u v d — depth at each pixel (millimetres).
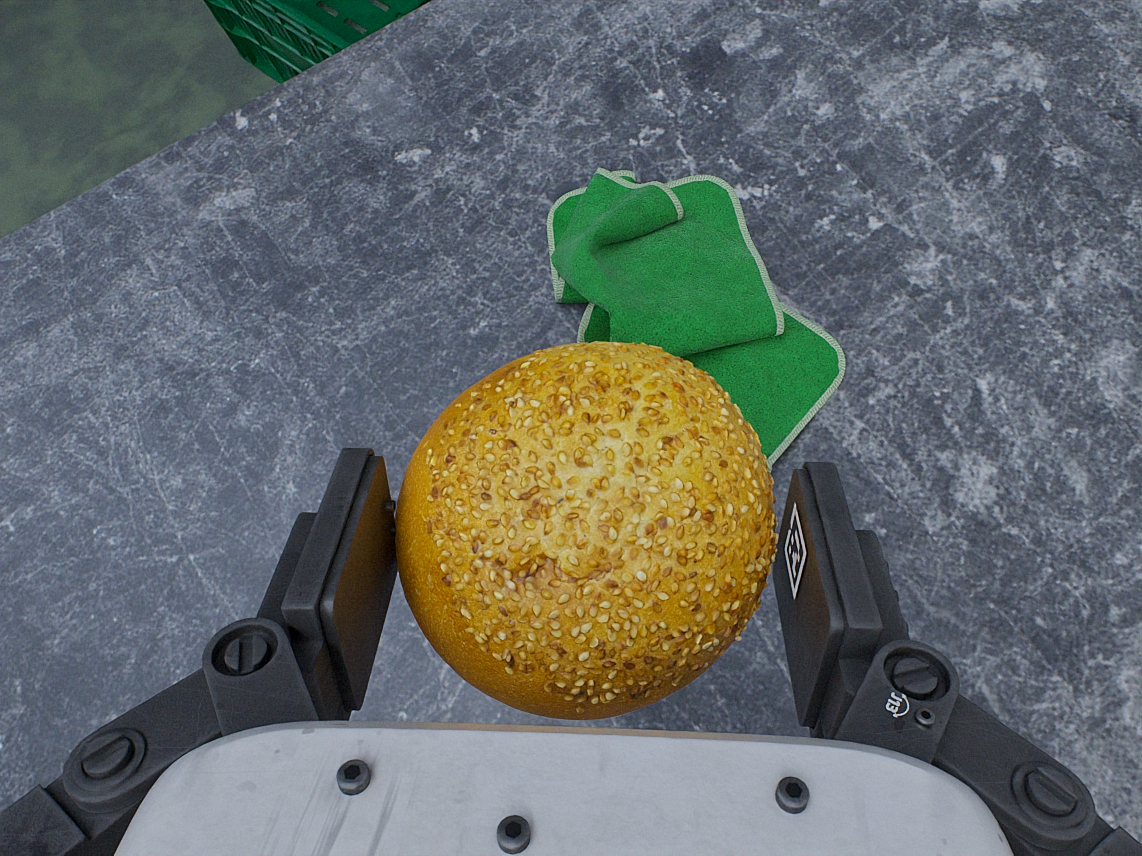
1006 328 417
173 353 481
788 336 425
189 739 124
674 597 152
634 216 430
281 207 503
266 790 98
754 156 469
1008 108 456
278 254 493
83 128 1721
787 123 473
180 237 507
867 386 417
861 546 154
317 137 517
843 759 101
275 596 144
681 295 418
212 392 469
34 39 1825
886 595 146
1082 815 116
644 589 151
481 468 155
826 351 423
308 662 134
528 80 508
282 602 143
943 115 460
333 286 480
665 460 152
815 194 456
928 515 393
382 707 400
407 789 97
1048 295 419
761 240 451
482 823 94
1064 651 367
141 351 484
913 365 417
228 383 469
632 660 155
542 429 154
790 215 454
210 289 491
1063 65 460
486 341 455
